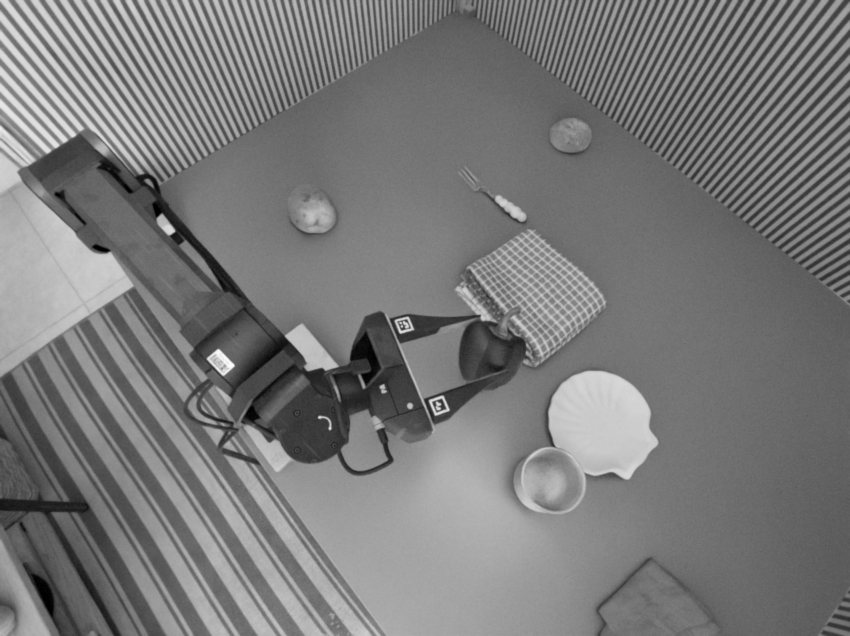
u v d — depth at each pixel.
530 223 0.814
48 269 1.614
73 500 1.327
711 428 0.685
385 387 0.492
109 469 1.362
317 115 0.897
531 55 0.964
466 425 0.680
